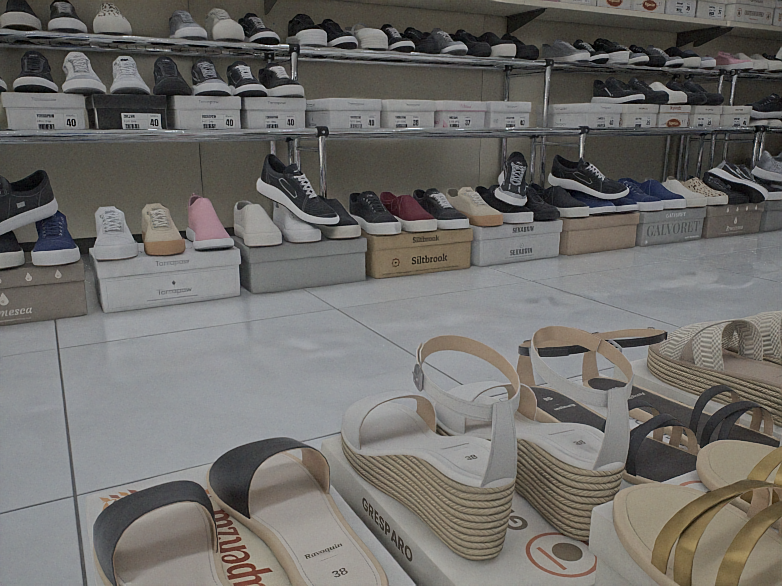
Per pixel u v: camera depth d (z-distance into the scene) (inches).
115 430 36.93
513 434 17.91
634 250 89.57
